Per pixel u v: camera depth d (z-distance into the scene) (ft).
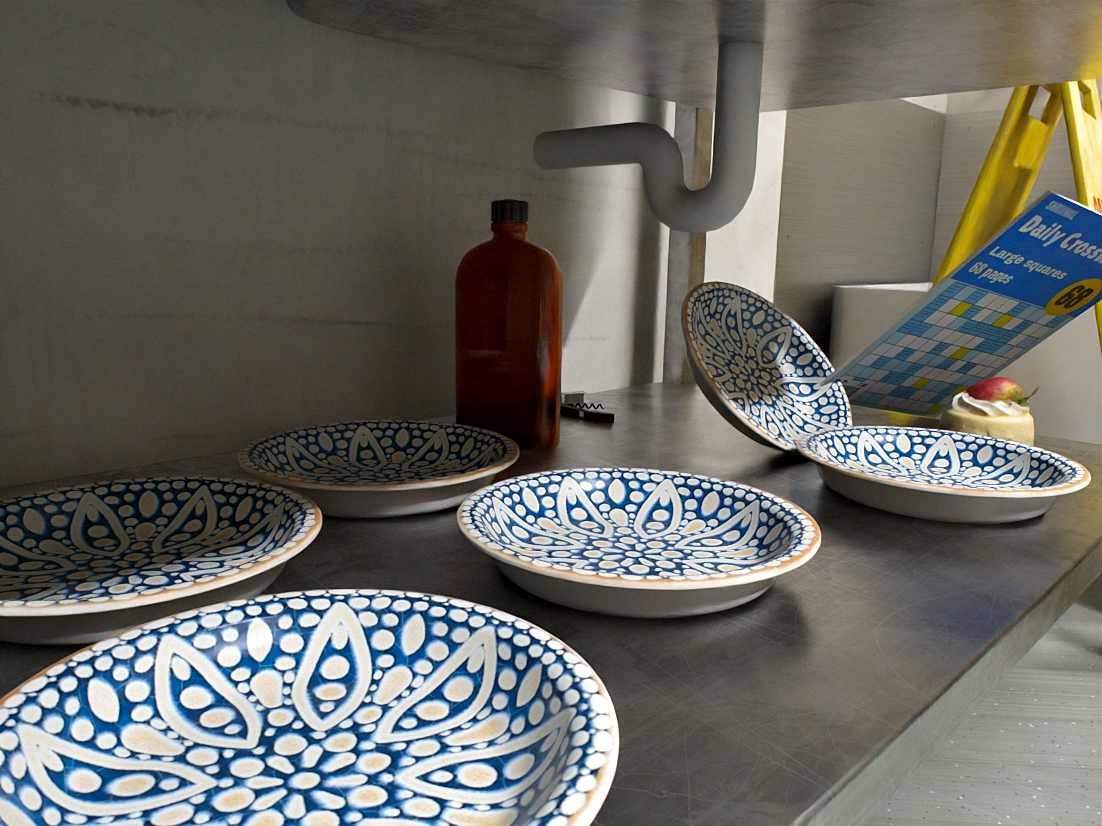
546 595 1.356
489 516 1.583
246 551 1.532
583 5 1.809
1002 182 3.228
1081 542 1.720
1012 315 2.564
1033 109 5.239
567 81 3.134
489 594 1.413
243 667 1.076
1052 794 1.940
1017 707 2.318
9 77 1.904
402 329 2.791
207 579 1.199
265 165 2.369
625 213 3.485
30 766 0.823
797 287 4.568
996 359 2.782
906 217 5.418
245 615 1.107
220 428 2.402
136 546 1.546
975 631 1.304
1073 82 2.923
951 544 1.696
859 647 1.246
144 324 2.207
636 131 2.358
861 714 1.064
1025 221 2.173
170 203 2.204
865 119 4.815
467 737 0.968
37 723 0.863
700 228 2.277
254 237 2.381
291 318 2.503
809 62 2.306
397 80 2.624
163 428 2.287
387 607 1.142
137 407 2.229
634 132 2.362
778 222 4.337
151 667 1.013
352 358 2.674
